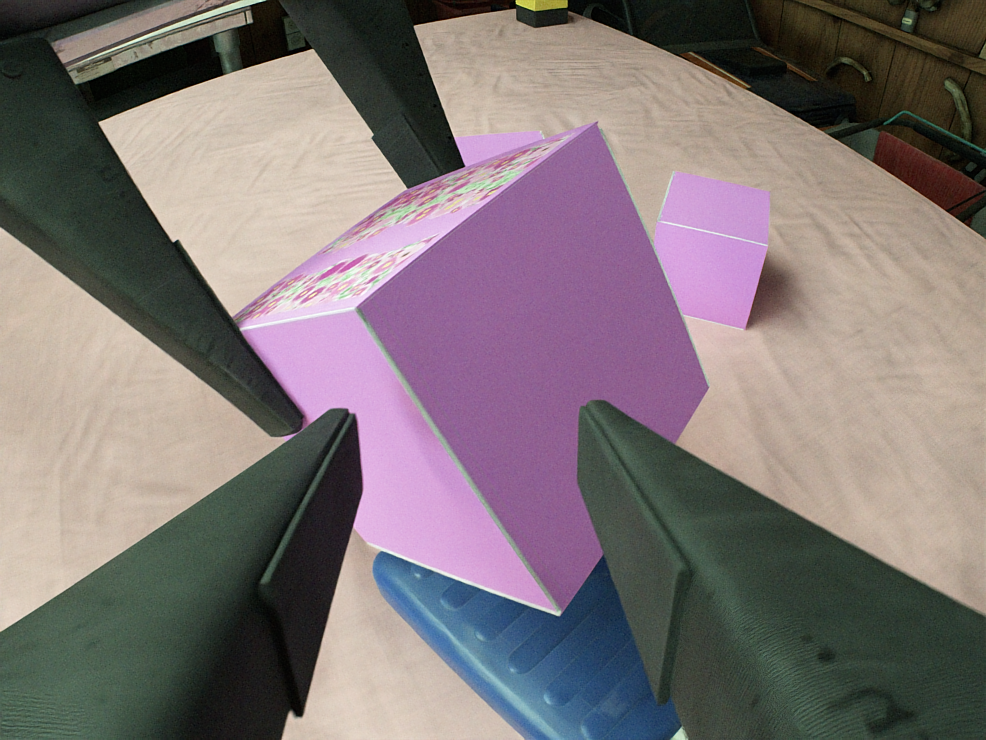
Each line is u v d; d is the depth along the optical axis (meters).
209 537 0.056
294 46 2.753
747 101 0.752
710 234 0.402
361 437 0.128
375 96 0.176
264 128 0.744
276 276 0.514
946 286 0.478
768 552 0.052
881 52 1.600
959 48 1.361
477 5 2.925
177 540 0.055
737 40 1.764
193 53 2.556
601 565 0.289
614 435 0.085
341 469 0.085
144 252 0.121
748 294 0.422
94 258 0.113
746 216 0.413
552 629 0.267
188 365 0.135
